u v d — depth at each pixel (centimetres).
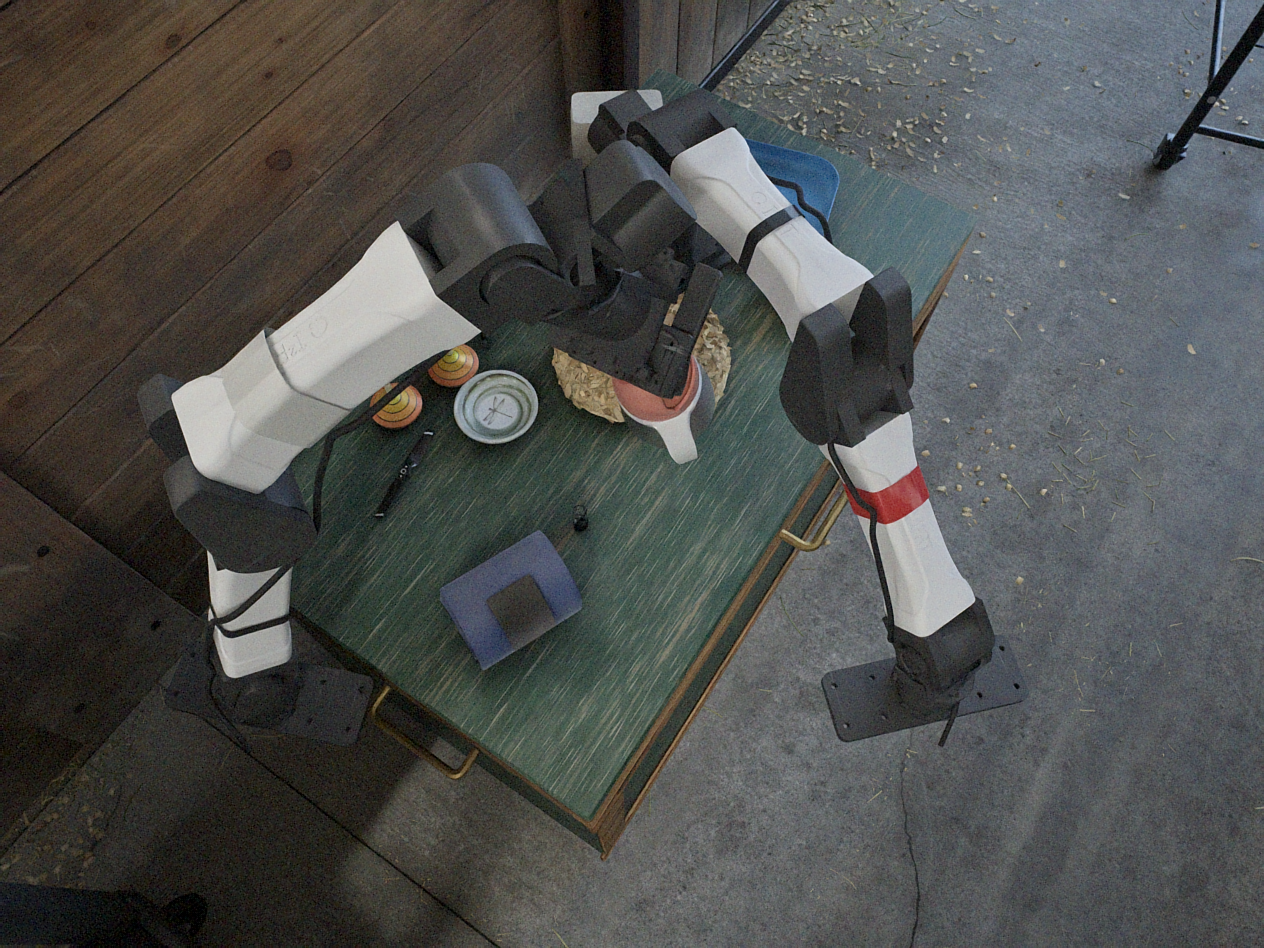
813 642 153.6
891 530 77.9
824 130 203.5
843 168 125.7
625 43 159.8
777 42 215.9
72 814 141.1
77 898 104.3
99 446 116.8
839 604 156.5
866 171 125.5
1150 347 179.6
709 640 100.0
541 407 109.1
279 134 115.9
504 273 51.3
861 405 73.6
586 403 106.7
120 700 143.8
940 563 79.9
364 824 140.8
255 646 77.6
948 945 134.2
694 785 143.6
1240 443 170.5
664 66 178.6
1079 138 203.4
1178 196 196.3
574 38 158.4
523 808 142.0
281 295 131.5
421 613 98.1
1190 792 143.7
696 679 120.6
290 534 62.1
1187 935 135.0
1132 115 206.5
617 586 99.5
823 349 67.8
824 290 69.3
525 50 151.7
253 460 56.3
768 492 104.5
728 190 73.3
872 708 93.0
